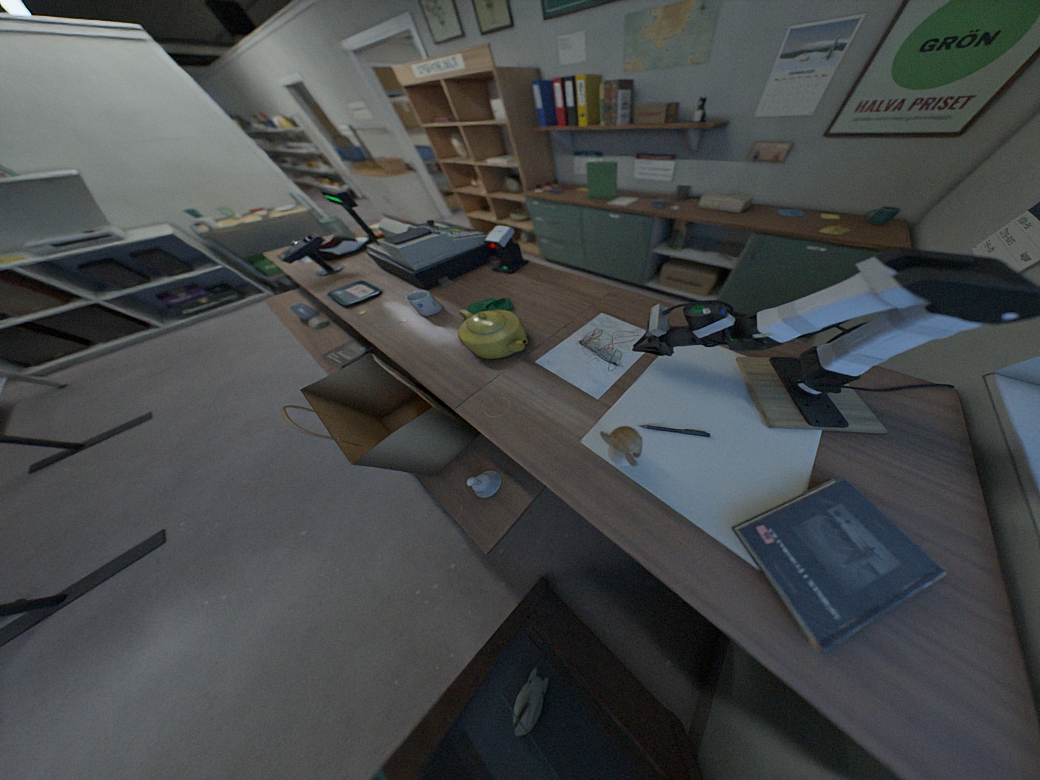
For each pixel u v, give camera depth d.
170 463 1.325
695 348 0.706
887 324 0.370
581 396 0.607
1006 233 0.738
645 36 1.392
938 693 0.288
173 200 2.127
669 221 1.928
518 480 0.656
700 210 1.634
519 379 0.654
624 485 0.461
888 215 1.276
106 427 1.508
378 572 0.967
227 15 4.387
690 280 2.007
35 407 1.648
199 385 1.723
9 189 1.674
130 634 0.877
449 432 0.636
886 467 0.462
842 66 1.127
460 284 1.035
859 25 1.034
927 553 0.375
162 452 1.373
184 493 1.212
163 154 1.998
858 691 0.292
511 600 0.895
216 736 0.722
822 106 1.238
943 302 0.291
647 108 1.478
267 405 1.572
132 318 2.110
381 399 0.768
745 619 0.336
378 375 0.722
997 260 0.302
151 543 1.064
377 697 0.758
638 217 1.762
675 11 1.270
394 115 3.146
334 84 3.237
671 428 0.529
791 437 0.511
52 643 0.870
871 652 0.311
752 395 0.586
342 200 0.884
